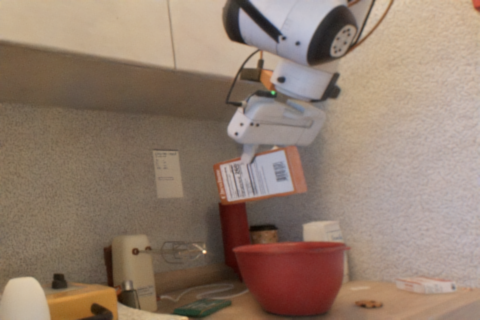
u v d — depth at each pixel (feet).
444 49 3.321
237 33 2.220
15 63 2.685
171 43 3.052
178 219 4.285
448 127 3.297
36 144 3.587
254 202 4.734
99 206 3.815
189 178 4.461
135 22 2.899
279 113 2.392
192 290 3.982
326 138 4.078
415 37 3.482
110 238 3.820
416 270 3.463
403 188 3.544
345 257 3.774
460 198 3.232
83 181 3.770
